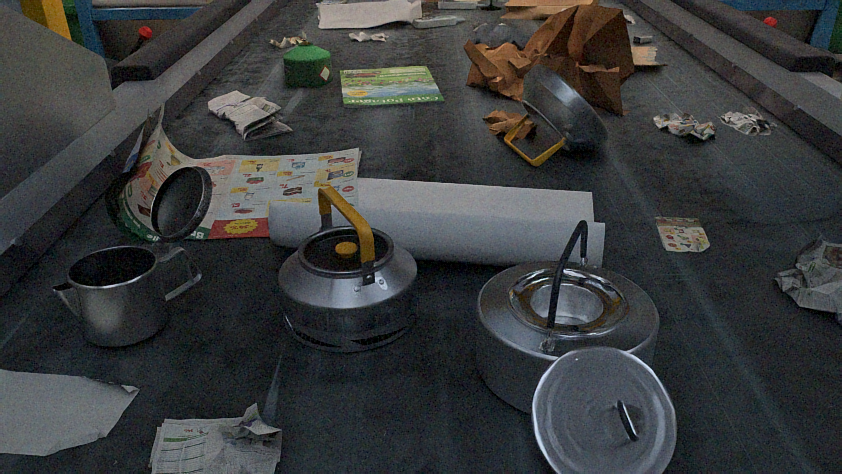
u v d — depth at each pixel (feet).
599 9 4.467
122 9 6.974
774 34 4.928
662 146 3.999
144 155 3.171
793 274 2.640
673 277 2.762
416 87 5.040
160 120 3.524
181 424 2.080
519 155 3.914
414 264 2.512
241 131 4.250
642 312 2.128
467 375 2.260
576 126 3.625
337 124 4.422
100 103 3.843
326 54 5.168
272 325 2.520
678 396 2.156
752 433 2.014
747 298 2.624
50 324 2.548
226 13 6.149
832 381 2.206
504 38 6.112
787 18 7.156
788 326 2.465
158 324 2.464
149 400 2.179
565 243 2.672
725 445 1.975
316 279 2.337
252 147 4.090
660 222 3.165
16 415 2.127
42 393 2.213
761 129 4.203
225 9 6.162
